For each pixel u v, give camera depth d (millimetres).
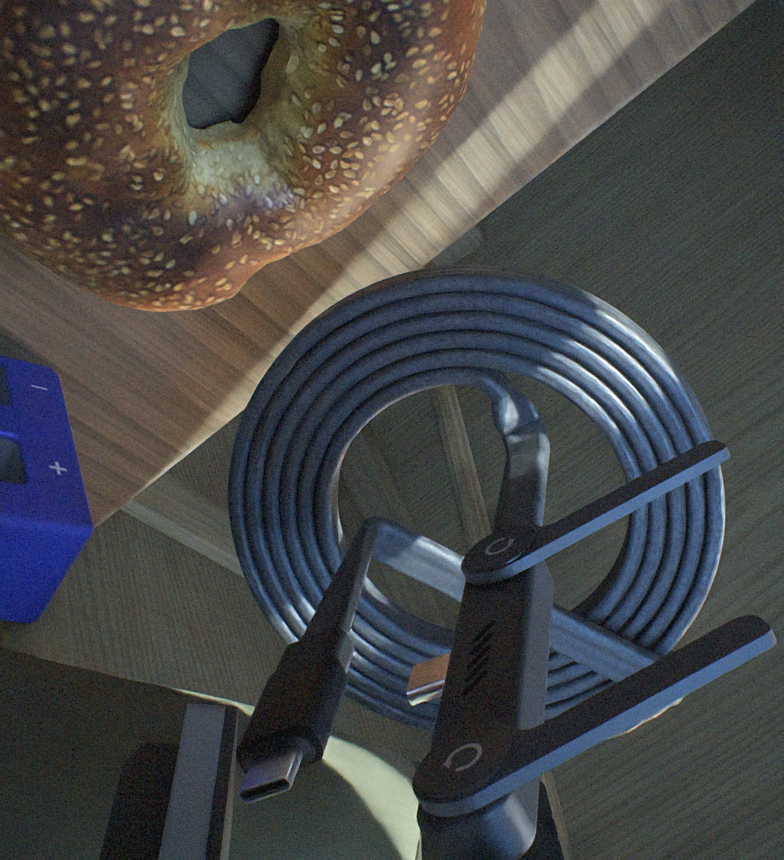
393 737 1034
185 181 225
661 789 1052
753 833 994
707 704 1062
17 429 248
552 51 257
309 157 227
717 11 264
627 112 1424
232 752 152
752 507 1120
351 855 211
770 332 1190
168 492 939
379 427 1421
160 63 200
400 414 1412
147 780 152
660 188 1346
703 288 1256
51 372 268
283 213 234
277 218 234
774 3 1373
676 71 1410
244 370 291
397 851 215
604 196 1386
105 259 227
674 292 1274
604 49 261
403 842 217
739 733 1036
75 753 216
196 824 139
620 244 1342
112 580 813
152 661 791
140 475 303
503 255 1433
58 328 264
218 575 949
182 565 910
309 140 225
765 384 1168
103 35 191
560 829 845
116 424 289
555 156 277
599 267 1345
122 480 302
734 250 1256
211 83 237
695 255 1280
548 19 252
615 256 1339
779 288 1206
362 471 1351
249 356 288
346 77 215
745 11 1392
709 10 263
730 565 1107
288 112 225
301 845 210
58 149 205
